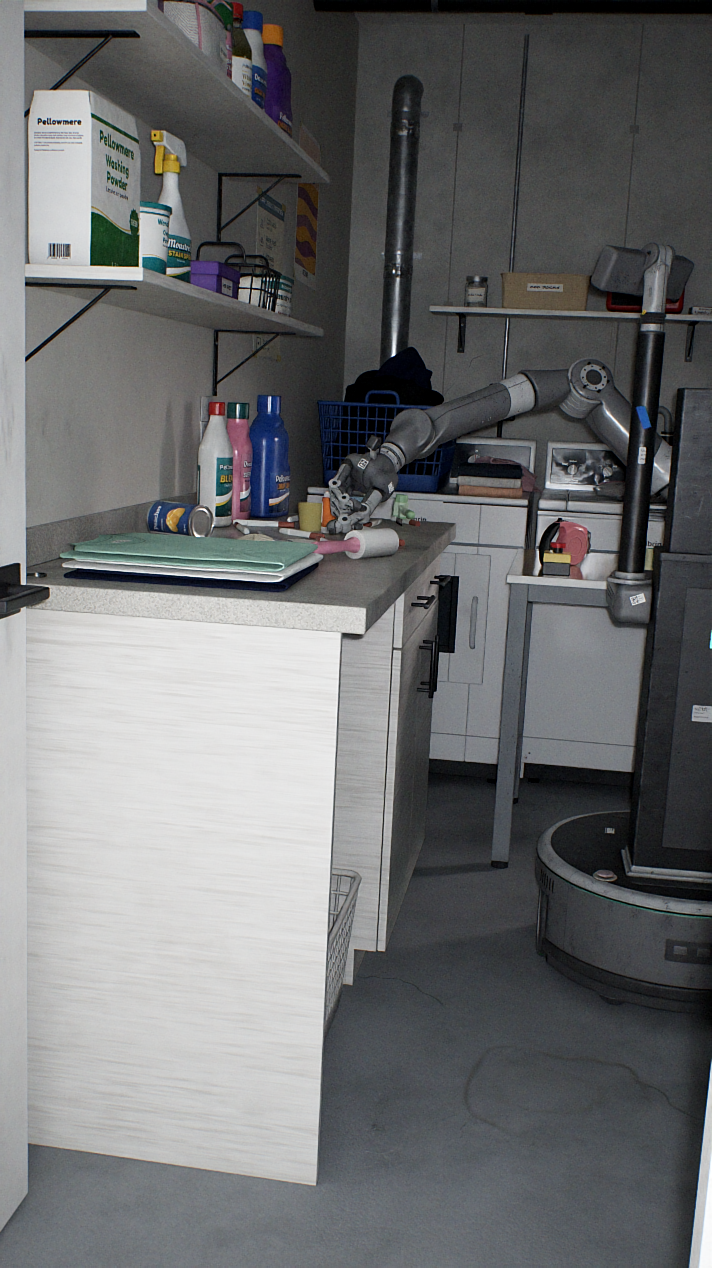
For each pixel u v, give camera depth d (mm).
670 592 2429
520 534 3814
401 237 4407
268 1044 1883
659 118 4296
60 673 1832
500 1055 2325
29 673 1841
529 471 4133
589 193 4377
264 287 2567
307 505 3910
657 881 2510
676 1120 2137
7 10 1497
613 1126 2110
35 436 2005
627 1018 2491
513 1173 1967
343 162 4313
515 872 3249
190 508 2384
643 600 2481
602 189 4368
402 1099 2162
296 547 2017
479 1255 1773
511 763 3215
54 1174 1910
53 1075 1955
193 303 2132
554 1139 2064
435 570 2982
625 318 4237
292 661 1769
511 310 4270
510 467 3966
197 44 2201
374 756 2480
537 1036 2402
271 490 2950
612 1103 2180
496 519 3818
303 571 1982
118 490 2395
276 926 1846
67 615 1814
